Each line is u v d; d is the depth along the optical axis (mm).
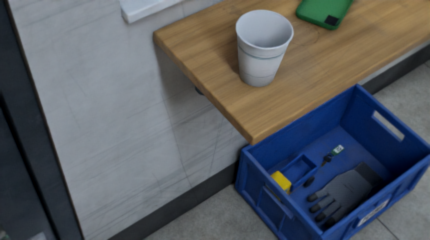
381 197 1255
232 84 766
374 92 1710
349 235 1356
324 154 1537
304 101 753
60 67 762
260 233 1380
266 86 767
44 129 862
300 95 760
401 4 907
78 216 1077
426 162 1316
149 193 1204
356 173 1478
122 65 845
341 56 816
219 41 822
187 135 1132
